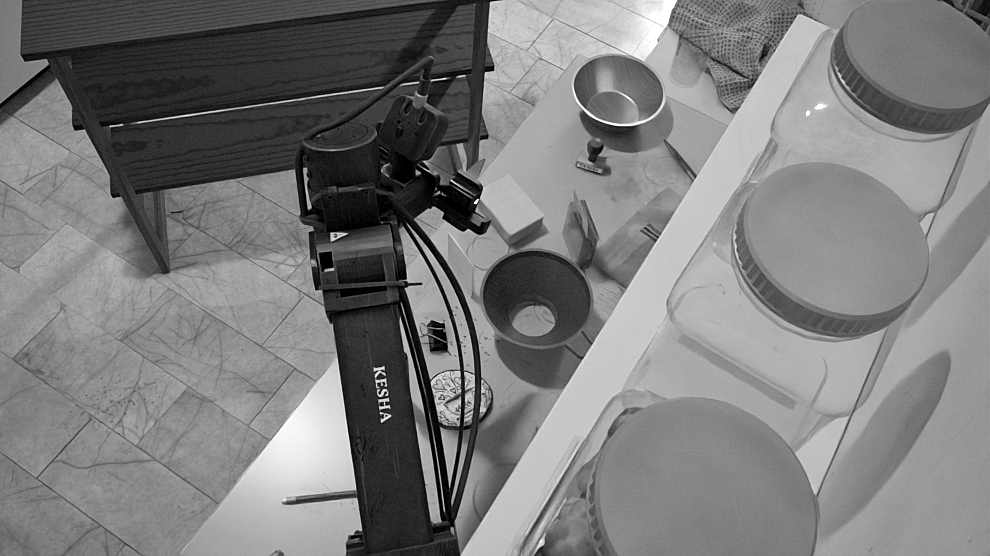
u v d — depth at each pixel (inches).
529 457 24.82
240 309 85.73
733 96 60.63
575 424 25.41
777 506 15.52
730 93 60.70
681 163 55.21
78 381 80.83
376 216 28.23
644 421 16.13
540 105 57.28
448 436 45.42
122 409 79.76
